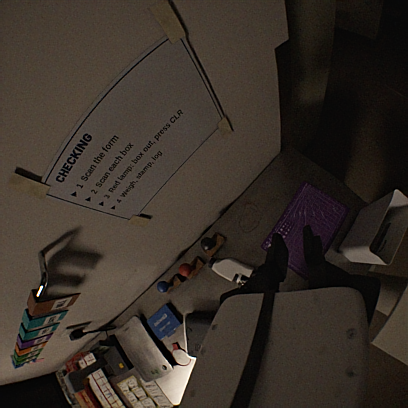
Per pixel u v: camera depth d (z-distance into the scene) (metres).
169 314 0.416
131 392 0.372
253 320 0.085
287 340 0.062
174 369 0.366
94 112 0.117
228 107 0.220
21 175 0.098
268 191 0.431
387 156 0.961
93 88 0.105
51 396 0.635
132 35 0.092
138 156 0.180
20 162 0.093
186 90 0.161
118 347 0.435
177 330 0.406
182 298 0.432
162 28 0.099
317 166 0.395
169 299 0.445
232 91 0.203
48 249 0.163
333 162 1.163
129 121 0.146
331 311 0.062
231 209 0.456
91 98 0.109
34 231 0.136
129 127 0.150
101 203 0.184
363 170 1.040
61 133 0.109
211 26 0.121
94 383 0.424
